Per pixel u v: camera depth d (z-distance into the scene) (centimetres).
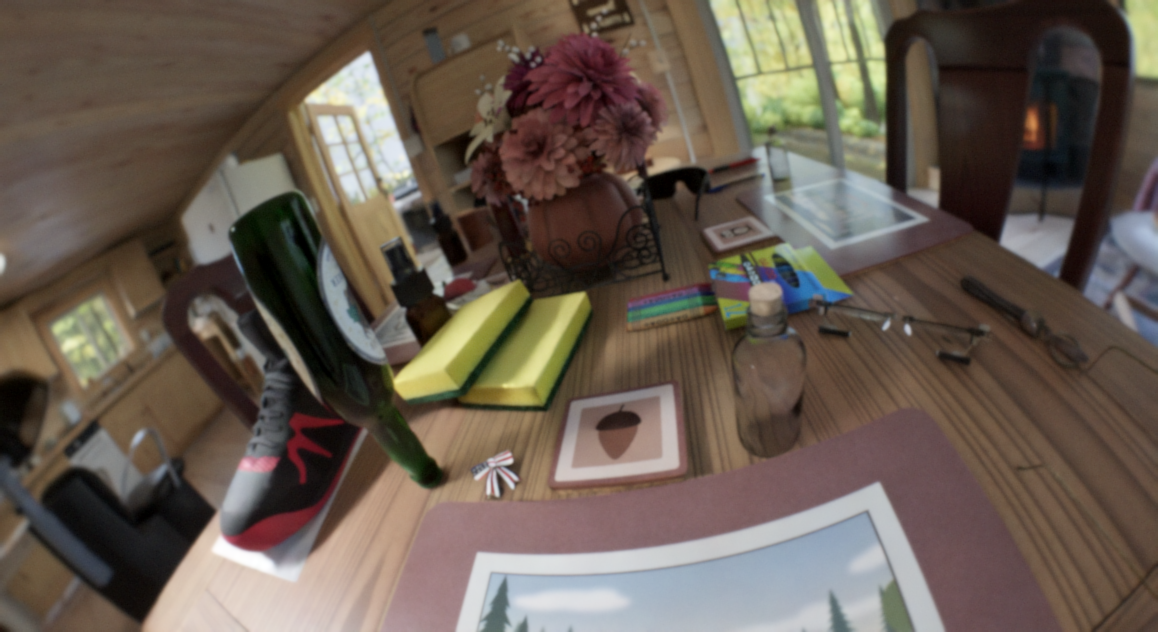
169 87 90.4
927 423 12.8
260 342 25.3
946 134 30.9
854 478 13.0
